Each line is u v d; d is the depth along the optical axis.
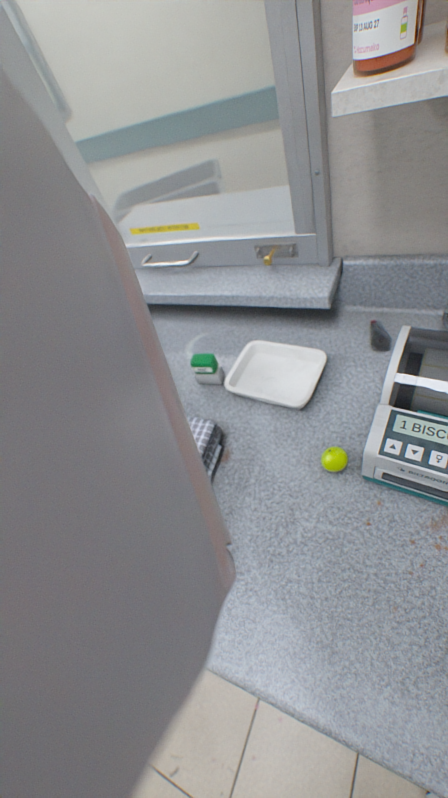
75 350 0.058
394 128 0.414
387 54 0.249
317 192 0.482
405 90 0.246
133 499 0.059
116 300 0.115
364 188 0.483
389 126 0.414
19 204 0.057
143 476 0.069
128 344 0.106
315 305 0.551
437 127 0.397
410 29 0.238
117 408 0.068
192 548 0.093
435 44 0.272
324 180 0.467
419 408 0.411
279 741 0.940
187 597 0.075
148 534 0.062
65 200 0.090
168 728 0.058
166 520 0.076
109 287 0.108
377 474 0.403
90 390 0.058
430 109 0.386
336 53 0.378
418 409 0.387
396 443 0.365
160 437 0.105
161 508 0.075
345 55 0.377
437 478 0.347
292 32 0.355
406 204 0.479
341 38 0.367
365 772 0.856
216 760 0.951
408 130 0.410
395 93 0.249
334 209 0.524
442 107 0.381
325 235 0.530
